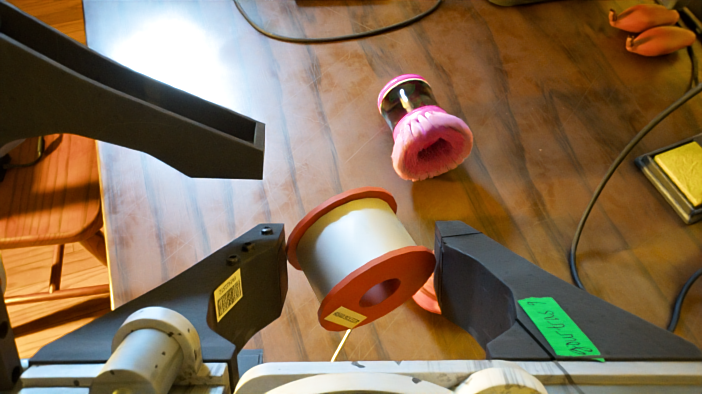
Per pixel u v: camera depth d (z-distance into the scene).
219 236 0.439
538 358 0.100
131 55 0.548
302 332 0.398
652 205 0.459
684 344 0.103
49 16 1.653
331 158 0.482
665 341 0.104
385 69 0.541
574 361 0.100
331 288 0.154
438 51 0.555
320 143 0.491
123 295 0.412
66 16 1.654
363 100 0.519
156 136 0.133
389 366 0.080
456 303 0.155
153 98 0.151
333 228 0.159
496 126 0.503
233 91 0.523
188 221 0.446
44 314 1.156
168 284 0.133
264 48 0.555
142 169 0.474
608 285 0.420
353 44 0.559
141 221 0.446
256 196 0.460
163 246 0.434
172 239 0.437
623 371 0.096
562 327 0.109
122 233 0.440
